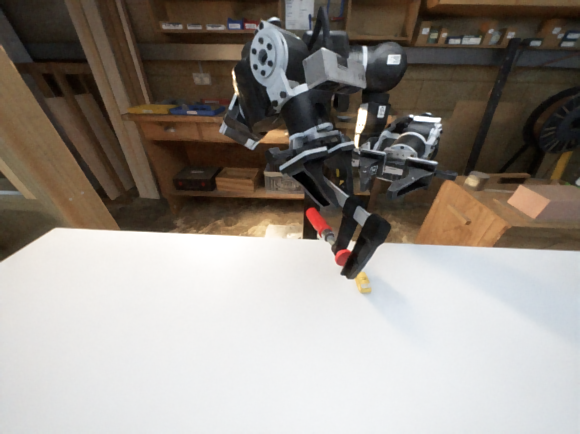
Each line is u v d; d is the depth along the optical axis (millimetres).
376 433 249
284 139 1511
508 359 316
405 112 1844
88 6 1444
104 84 1682
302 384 288
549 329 354
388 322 361
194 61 1692
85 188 651
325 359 313
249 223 1863
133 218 1899
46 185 550
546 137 1478
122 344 326
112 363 305
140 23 1563
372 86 500
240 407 267
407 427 254
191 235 543
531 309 384
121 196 2070
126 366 302
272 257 483
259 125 318
